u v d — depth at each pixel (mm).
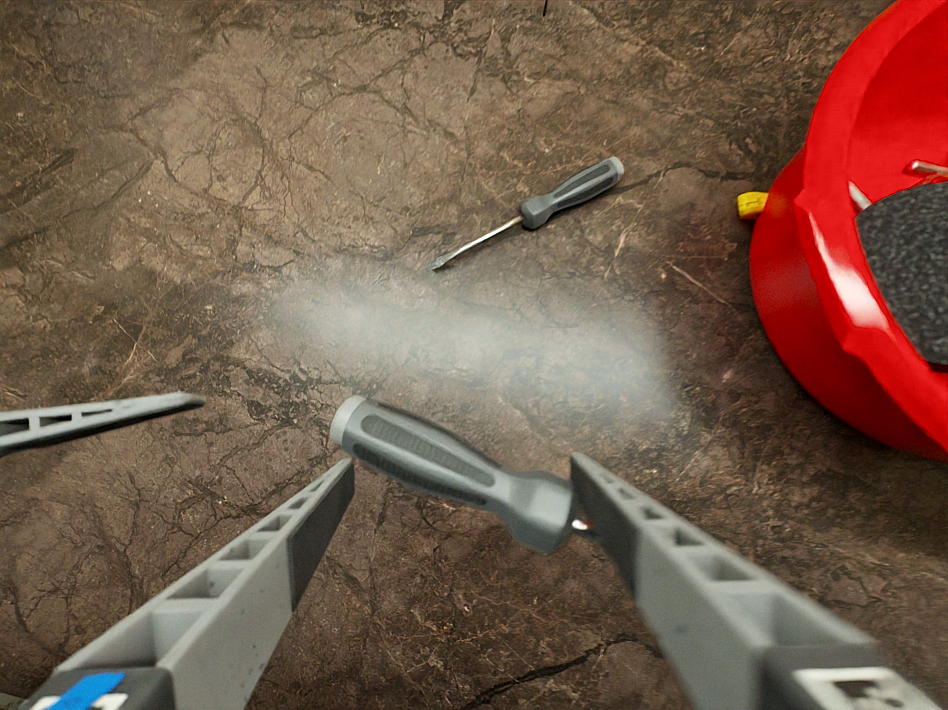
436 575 343
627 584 112
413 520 351
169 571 352
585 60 419
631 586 109
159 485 365
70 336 392
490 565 342
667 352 366
